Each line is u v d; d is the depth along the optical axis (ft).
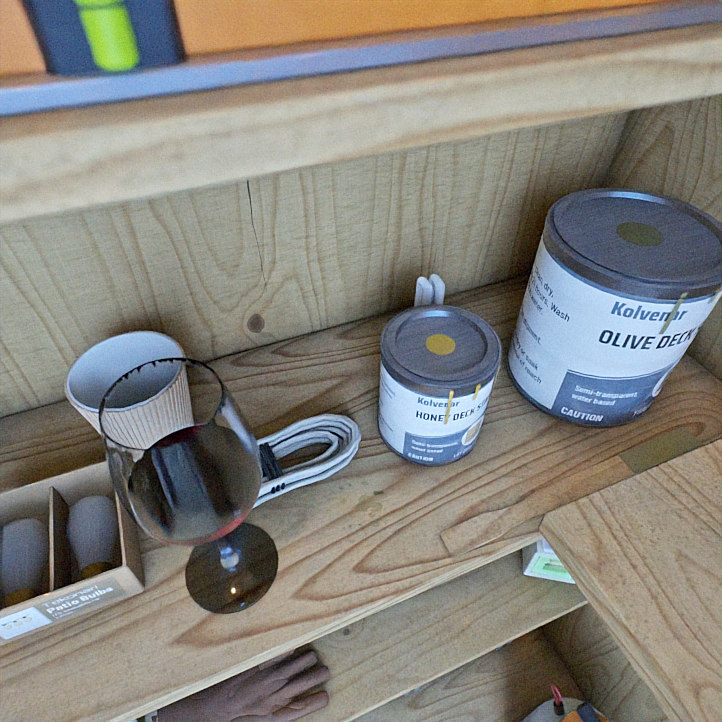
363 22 0.486
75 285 1.644
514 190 2.093
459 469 1.715
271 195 1.698
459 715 3.619
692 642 1.174
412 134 0.504
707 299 1.440
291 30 0.468
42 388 1.853
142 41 0.417
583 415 1.789
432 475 1.699
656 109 1.941
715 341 1.981
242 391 1.946
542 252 1.633
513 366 1.945
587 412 1.774
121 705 1.253
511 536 1.555
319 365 2.041
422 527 1.573
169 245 1.676
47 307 1.657
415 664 2.489
